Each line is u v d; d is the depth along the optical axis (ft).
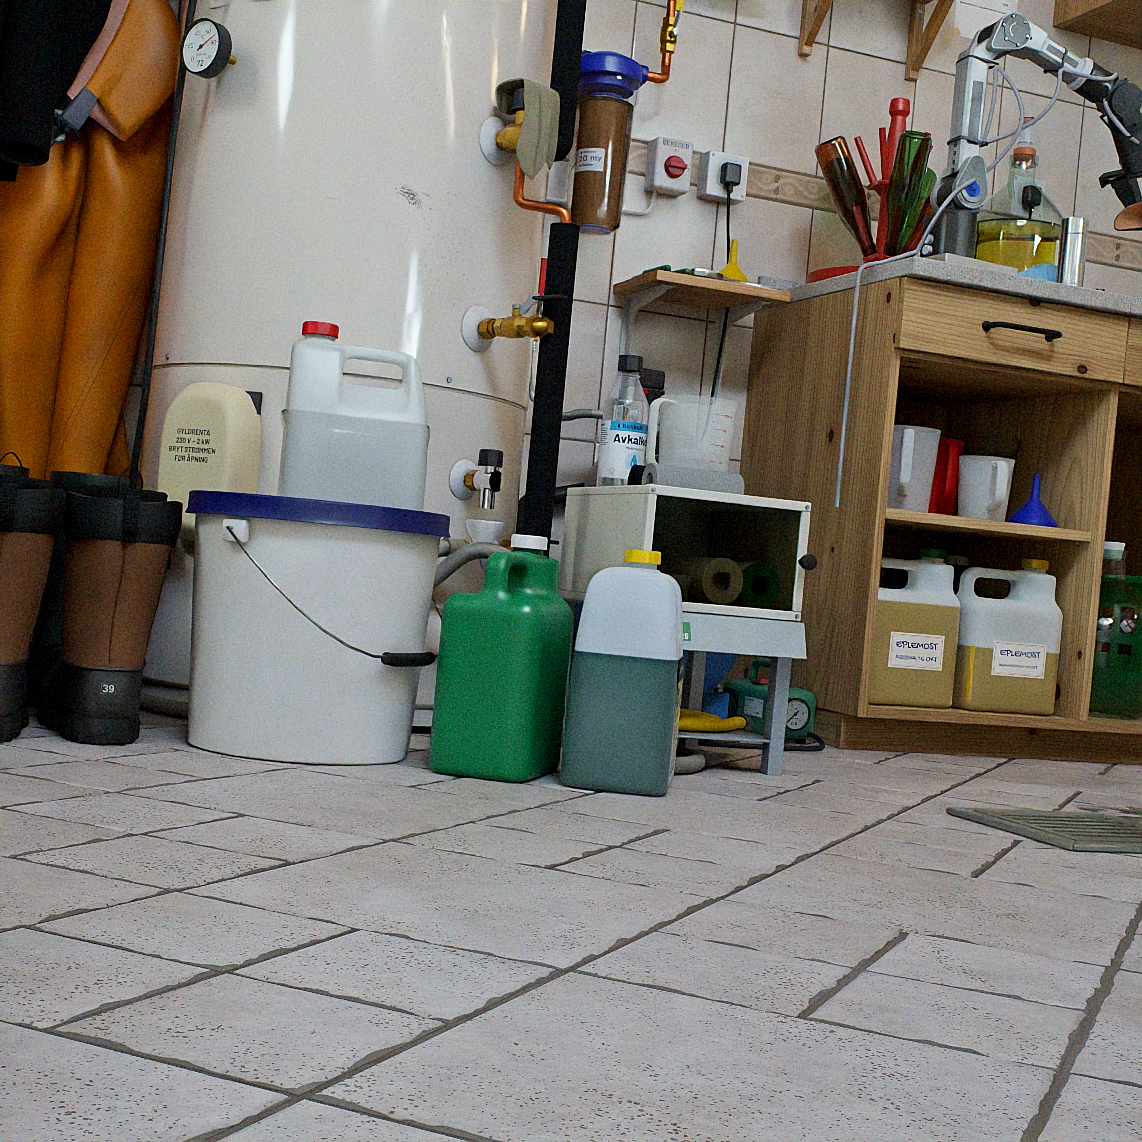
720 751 8.200
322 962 3.304
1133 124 9.460
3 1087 2.408
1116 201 11.327
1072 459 9.575
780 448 9.843
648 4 9.994
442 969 3.339
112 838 4.440
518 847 4.864
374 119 7.426
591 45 9.863
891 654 8.991
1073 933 4.343
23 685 6.322
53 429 8.577
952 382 9.632
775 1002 3.324
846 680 8.909
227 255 7.524
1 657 6.053
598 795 6.161
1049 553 9.697
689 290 9.601
